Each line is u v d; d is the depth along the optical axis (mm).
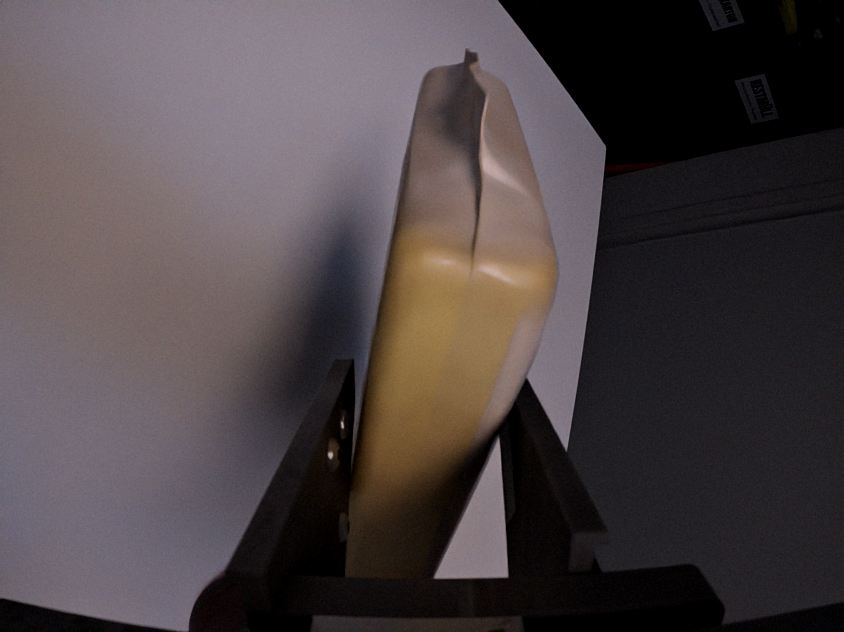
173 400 262
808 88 2150
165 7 269
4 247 208
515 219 89
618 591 59
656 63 2625
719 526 717
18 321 211
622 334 965
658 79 2560
